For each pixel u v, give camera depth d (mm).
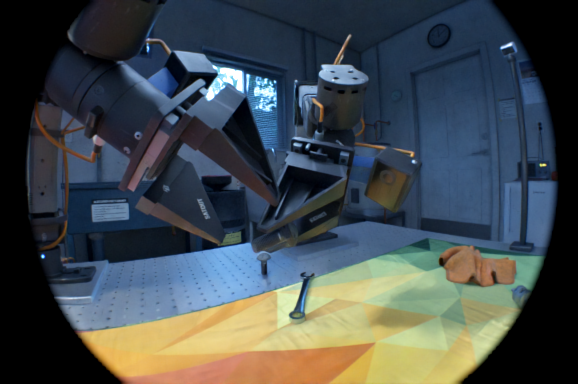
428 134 2604
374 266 514
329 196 228
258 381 212
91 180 1625
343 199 274
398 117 2875
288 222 217
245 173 170
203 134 150
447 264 460
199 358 243
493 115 1976
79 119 157
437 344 247
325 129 316
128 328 286
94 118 148
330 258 580
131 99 159
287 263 554
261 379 215
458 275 420
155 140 153
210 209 243
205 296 395
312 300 379
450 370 199
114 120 157
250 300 382
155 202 204
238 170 169
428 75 2565
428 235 749
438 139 2507
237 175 172
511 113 1849
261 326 309
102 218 1225
